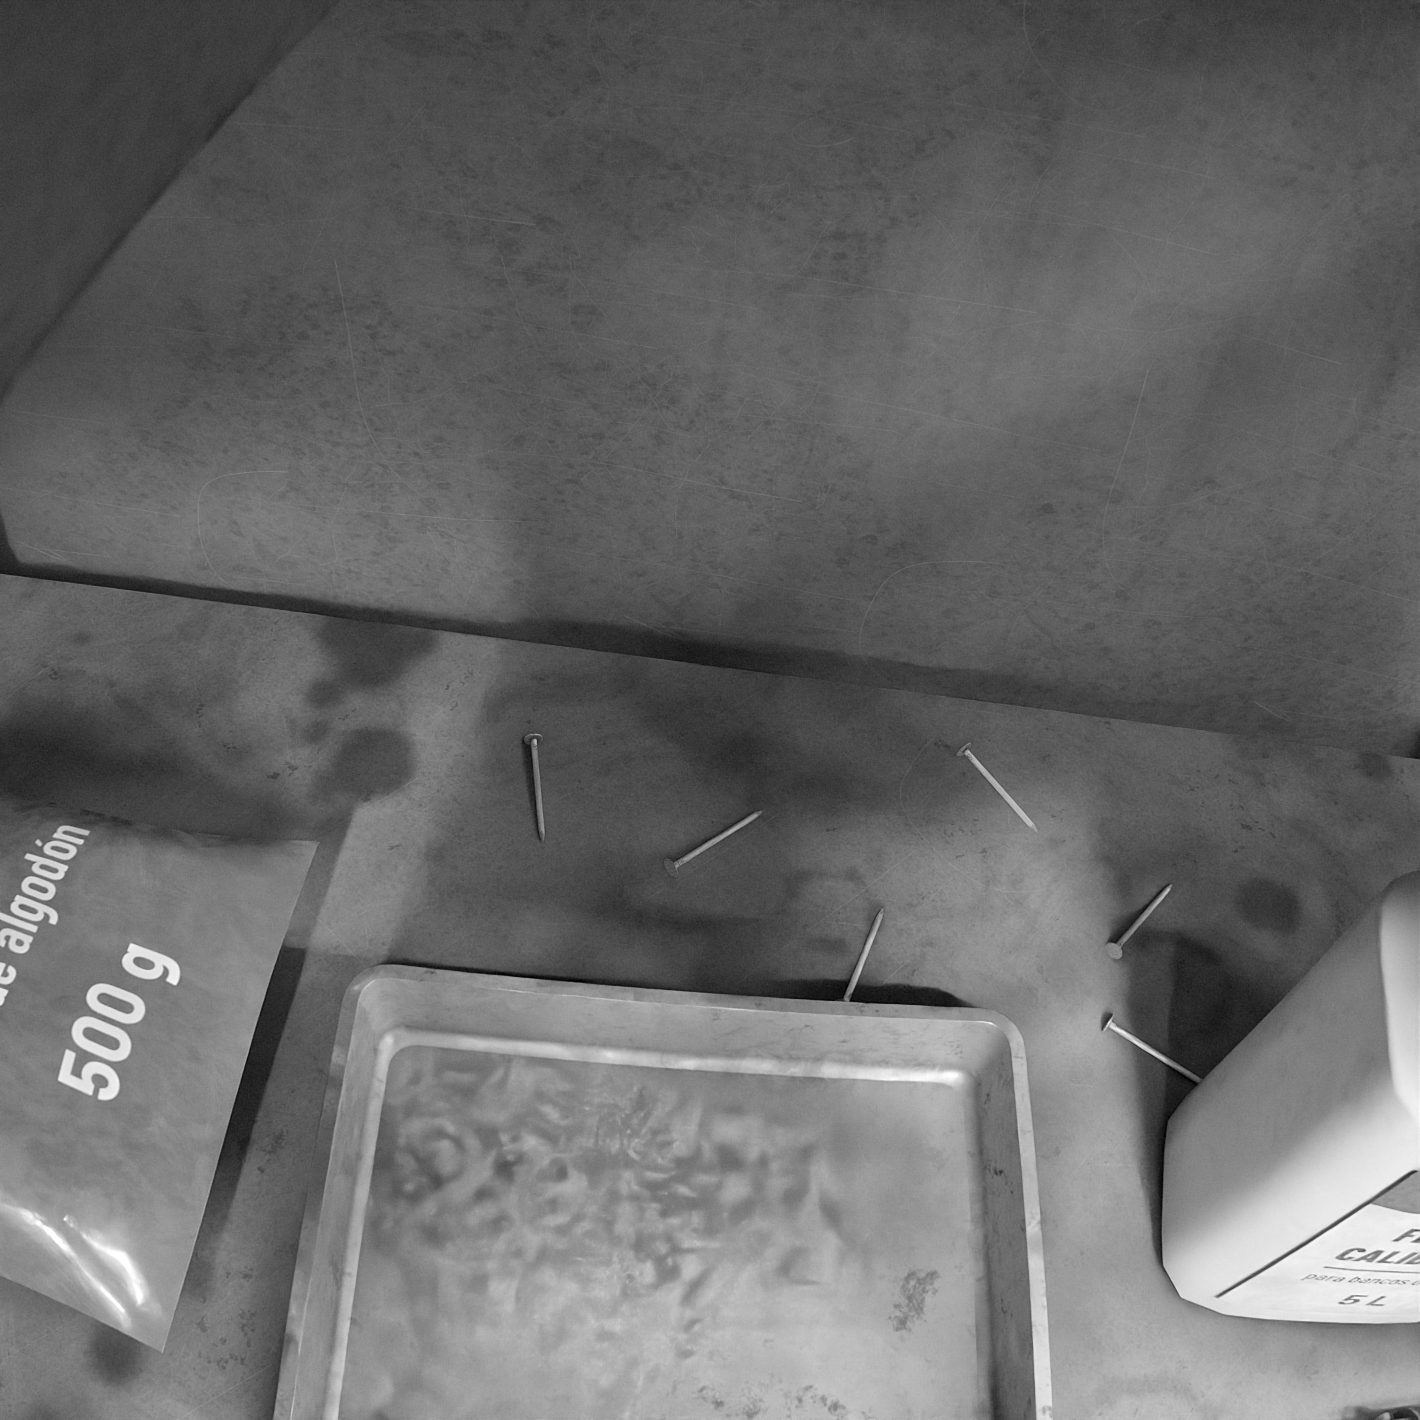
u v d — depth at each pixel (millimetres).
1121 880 688
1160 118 513
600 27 510
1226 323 590
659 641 803
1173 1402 494
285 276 619
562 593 779
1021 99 517
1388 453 634
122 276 622
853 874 676
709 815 692
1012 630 768
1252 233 549
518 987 559
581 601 782
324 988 600
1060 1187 566
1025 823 709
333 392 675
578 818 682
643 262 601
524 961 623
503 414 679
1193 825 718
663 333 632
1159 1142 584
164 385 677
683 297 614
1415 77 471
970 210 562
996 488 687
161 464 723
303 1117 555
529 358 650
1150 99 507
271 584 794
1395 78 474
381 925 627
